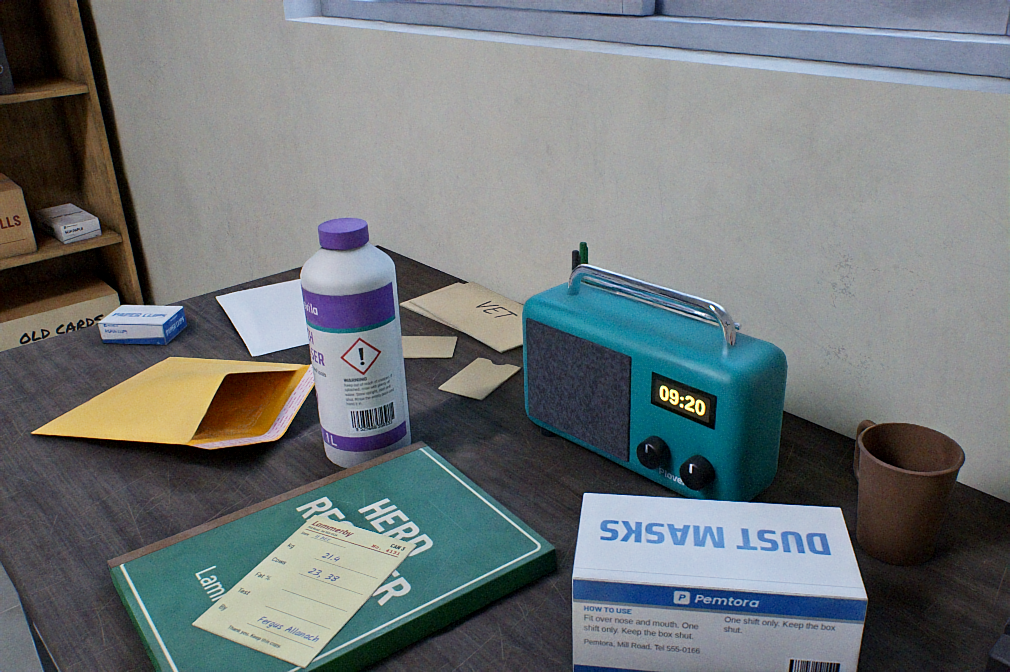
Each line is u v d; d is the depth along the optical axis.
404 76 1.327
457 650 0.665
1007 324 0.764
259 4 1.599
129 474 0.900
